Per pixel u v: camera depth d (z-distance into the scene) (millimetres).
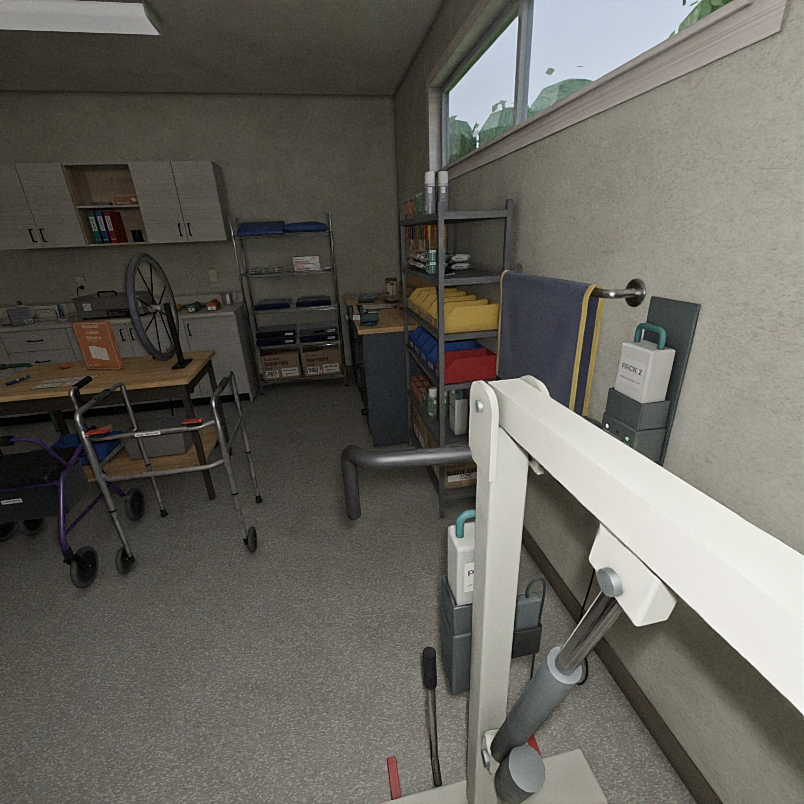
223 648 1580
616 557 348
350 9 2326
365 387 2984
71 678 1494
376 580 1862
